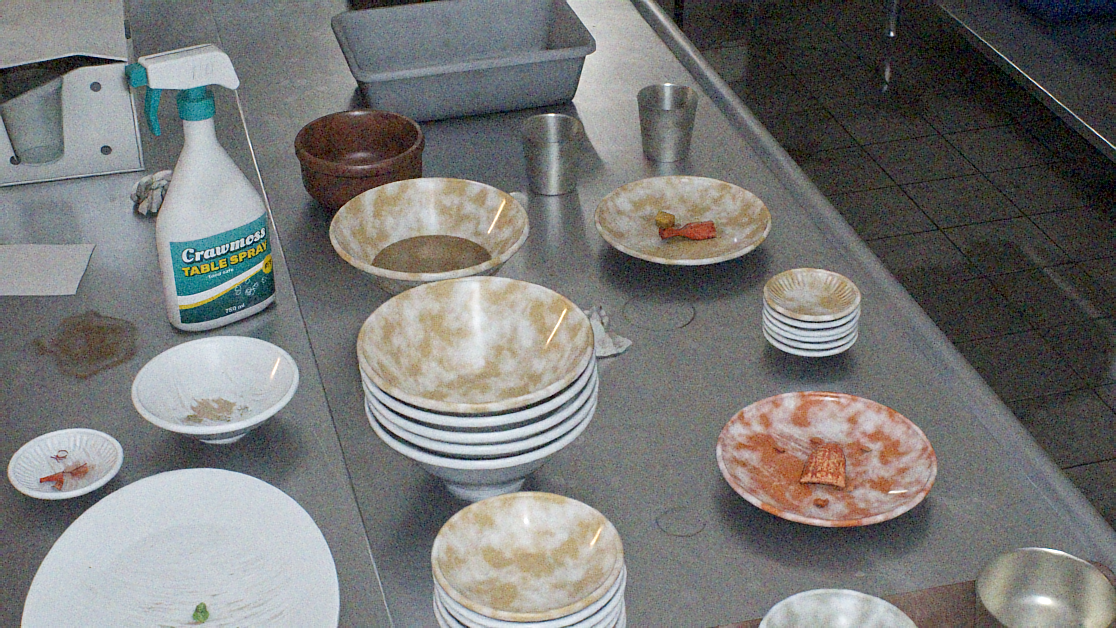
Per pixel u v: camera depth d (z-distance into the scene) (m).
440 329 1.525
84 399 1.530
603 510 1.474
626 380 1.639
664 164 2.011
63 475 1.425
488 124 2.102
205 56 1.508
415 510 1.476
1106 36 4.055
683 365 1.660
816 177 3.896
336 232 1.725
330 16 2.388
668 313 1.738
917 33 4.576
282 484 1.426
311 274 1.806
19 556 1.351
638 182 1.913
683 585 1.393
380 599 1.307
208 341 1.532
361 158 1.992
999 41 4.034
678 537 1.444
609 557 1.278
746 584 1.394
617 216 1.876
